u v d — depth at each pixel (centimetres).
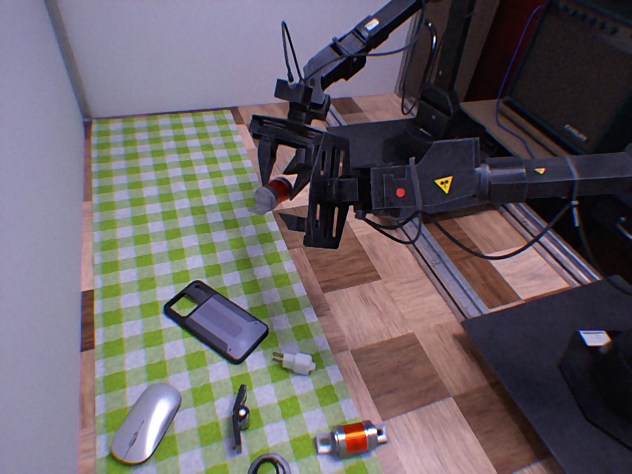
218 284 77.0
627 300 78.6
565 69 145.5
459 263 87.6
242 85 120.8
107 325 68.9
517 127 166.3
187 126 113.7
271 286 78.0
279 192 64.2
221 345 67.0
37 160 62.6
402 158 102.9
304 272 81.6
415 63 221.9
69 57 98.9
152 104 115.4
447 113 94.5
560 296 77.6
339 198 51.5
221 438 58.3
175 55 108.8
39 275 53.8
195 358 66.4
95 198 90.0
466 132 106.9
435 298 80.3
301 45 118.8
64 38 96.0
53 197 67.3
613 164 40.3
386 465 58.3
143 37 103.3
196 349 67.5
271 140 66.6
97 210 87.5
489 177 42.0
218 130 113.8
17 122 56.9
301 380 65.5
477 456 60.3
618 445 58.8
